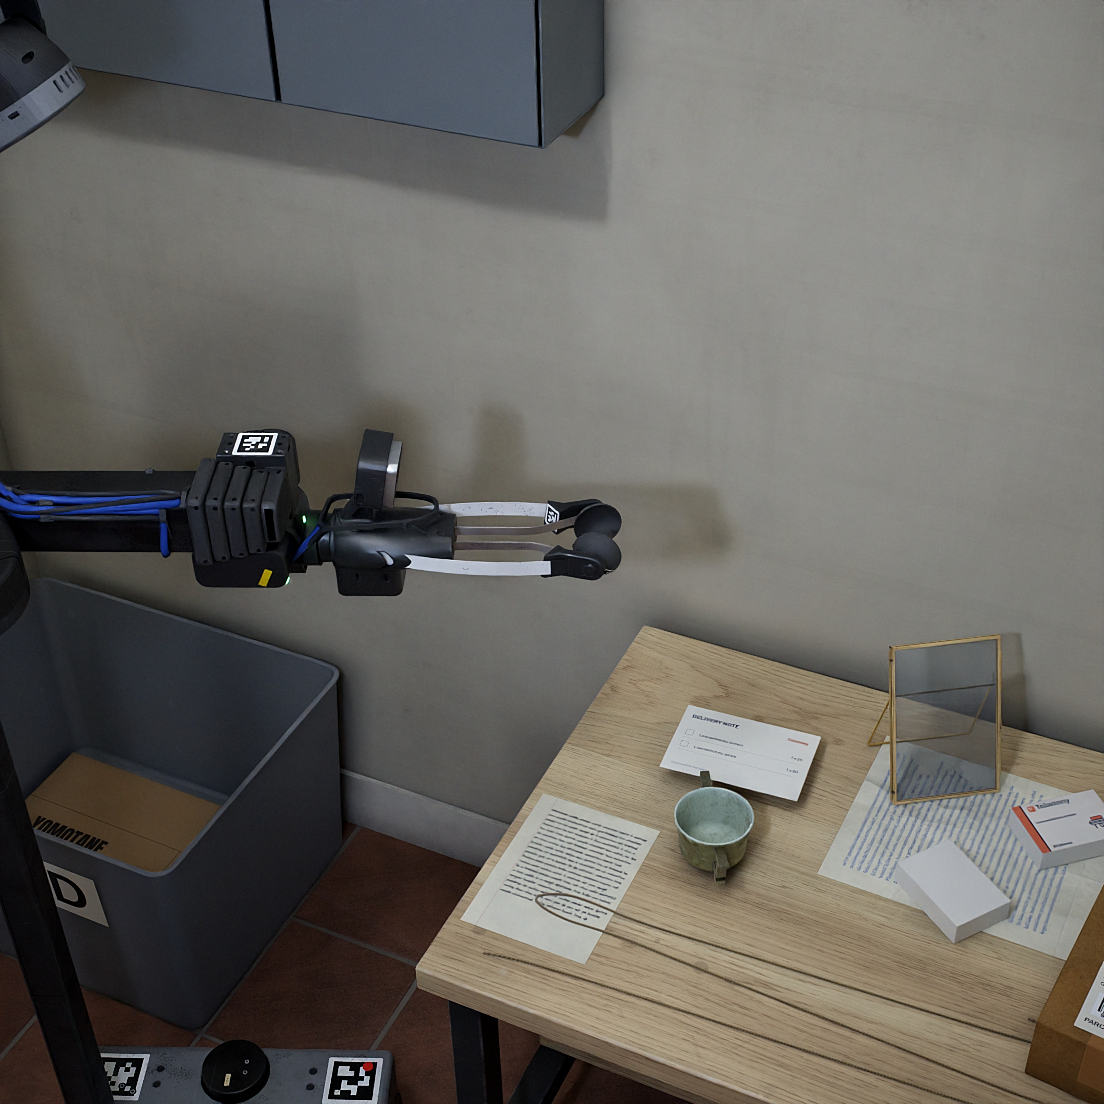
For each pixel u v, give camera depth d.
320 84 1.517
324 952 2.176
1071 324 1.477
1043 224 1.437
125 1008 2.112
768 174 1.523
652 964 1.498
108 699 2.400
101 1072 1.739
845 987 1.473
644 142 1.560
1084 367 1.494
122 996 2.103
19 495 1.218
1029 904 1.543
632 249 1.632
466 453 1.879
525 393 1.793
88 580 2.324
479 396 1.823
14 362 2.131
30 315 2.068
